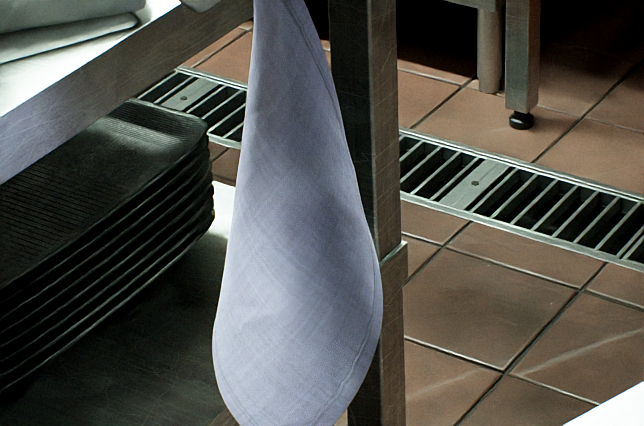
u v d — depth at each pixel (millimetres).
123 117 1461
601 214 2446
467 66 2829
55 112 1016
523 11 2545
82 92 1032
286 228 948
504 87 2767
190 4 804
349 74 1355
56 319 1334
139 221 1363
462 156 2609
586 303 2272
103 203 1361
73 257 1313
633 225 2488
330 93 962
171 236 1404
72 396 1303
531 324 2238
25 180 1395
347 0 1322
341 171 974
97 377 1321
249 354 994
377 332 1003
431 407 2107
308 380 988
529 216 2474
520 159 2580
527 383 2137
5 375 1281
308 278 962
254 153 943
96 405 1293
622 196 2483
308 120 936
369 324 997
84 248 1314
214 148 2644
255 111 935
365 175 1395
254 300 975
